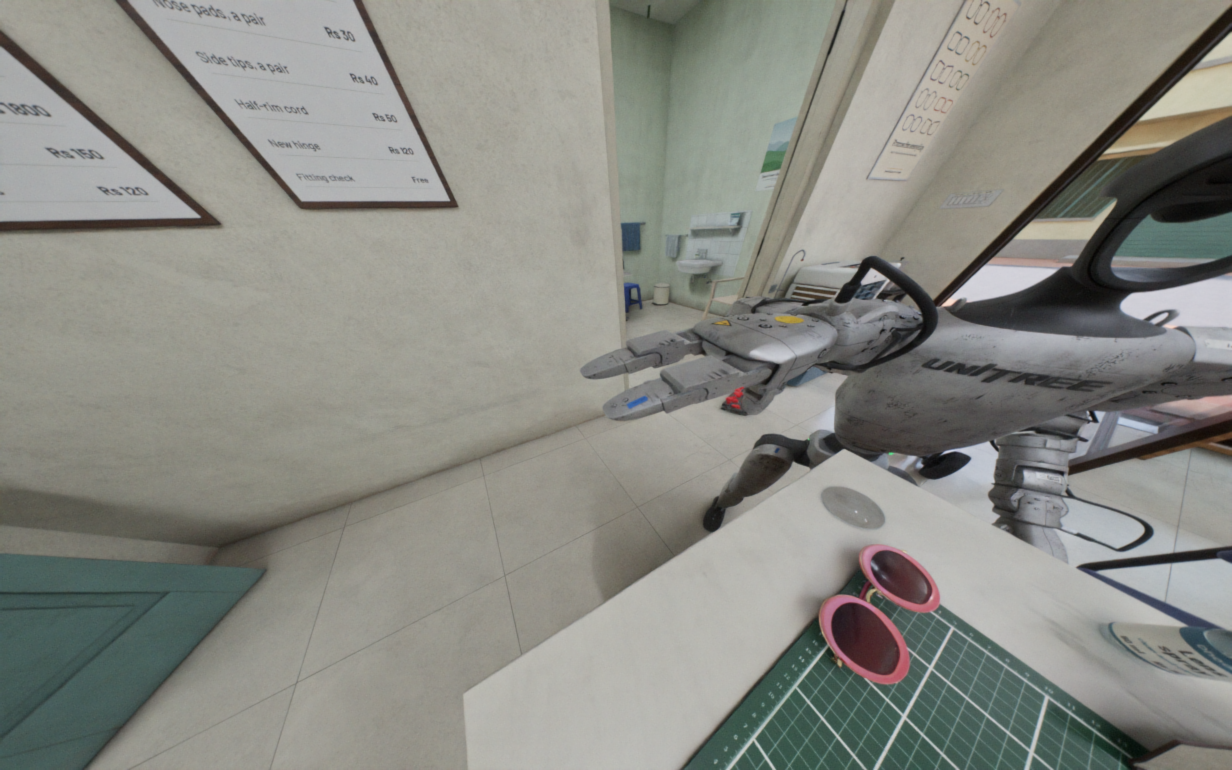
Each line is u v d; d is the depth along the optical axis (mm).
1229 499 1045
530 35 532
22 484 650
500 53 530
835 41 893
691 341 183
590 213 814
